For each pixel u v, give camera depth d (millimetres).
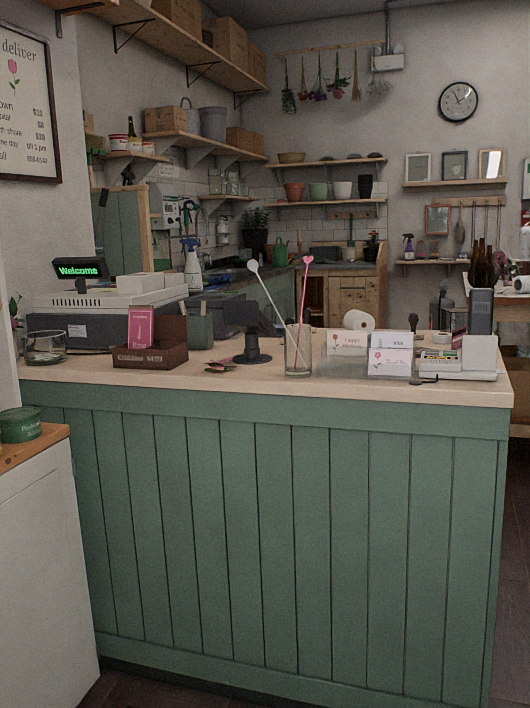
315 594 1322
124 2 2867
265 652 1405
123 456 1404
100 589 1527
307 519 1285
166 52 3747
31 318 1632
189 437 1333
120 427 1388
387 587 1261
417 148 4761
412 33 4578
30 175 1671
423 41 4567
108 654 1562
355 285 4545
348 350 1286
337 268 4558
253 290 3717
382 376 1221
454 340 1420
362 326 1647
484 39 4430
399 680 1304
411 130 4745
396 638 1282
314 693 1376
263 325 1372
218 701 1507
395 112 4752
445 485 1170
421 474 1180
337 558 1284
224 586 1397
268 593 1362
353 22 4695
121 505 1440
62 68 1814
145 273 1686
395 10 4578
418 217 4880
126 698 1525
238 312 1315
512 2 4314
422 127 4713
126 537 1458
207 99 4463
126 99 3363
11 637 1175
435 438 1155
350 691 1343
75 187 1905
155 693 1540
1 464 1143
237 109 5084
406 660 1287
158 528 1420
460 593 1211
